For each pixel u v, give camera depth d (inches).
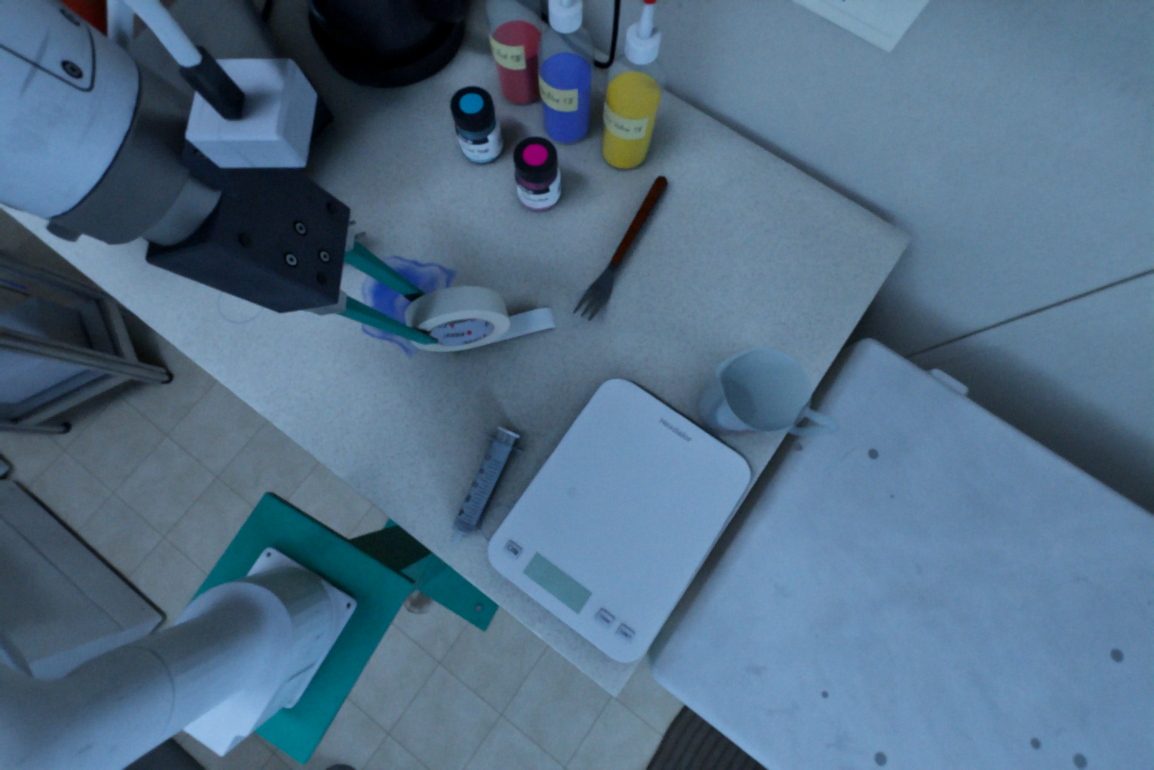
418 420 16.34
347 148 18.67
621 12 18.35
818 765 15.83
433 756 45.12
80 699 9.92
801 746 15.95
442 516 15.66
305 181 9.21
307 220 9.20
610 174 18.41
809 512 17.59
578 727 45.65
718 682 16.36
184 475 50.78
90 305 48.69
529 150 16.04
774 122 18.24
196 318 17.14
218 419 52.08
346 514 49.91
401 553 27.52
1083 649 16.59
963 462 17.98
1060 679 16.38
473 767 44.93
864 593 16.98
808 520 17.52
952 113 14.26
